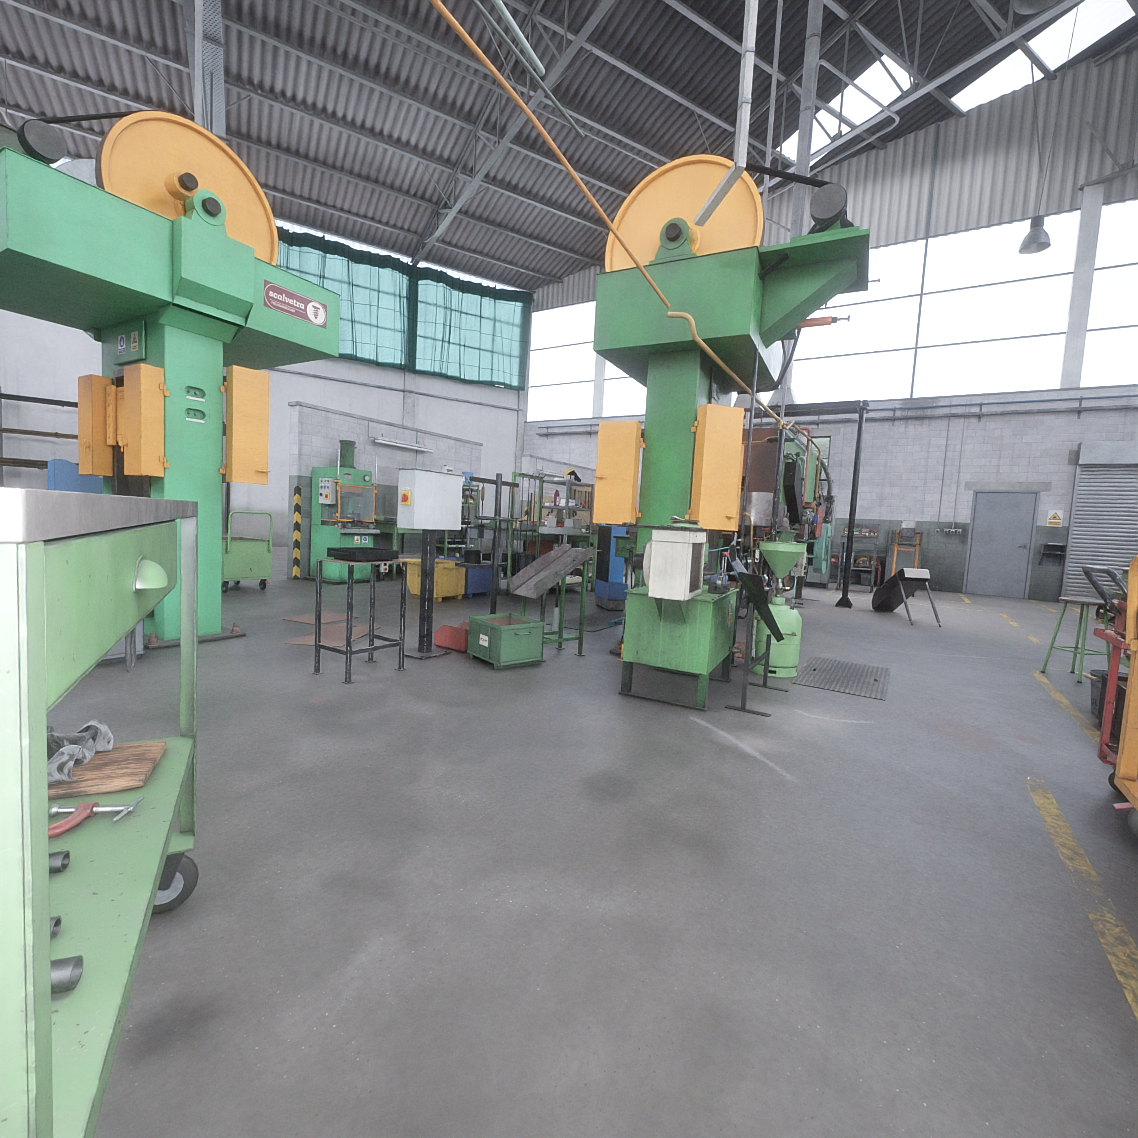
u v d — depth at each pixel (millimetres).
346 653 3201
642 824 1864
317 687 3110
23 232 2942
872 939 1386
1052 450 10571
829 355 12656
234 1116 906
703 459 3934
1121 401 10045
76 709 2596
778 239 13135
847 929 1417
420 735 2513
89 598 491
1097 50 10079
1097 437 10231
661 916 1427
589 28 7514
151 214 3418
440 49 9488
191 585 1352
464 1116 925
